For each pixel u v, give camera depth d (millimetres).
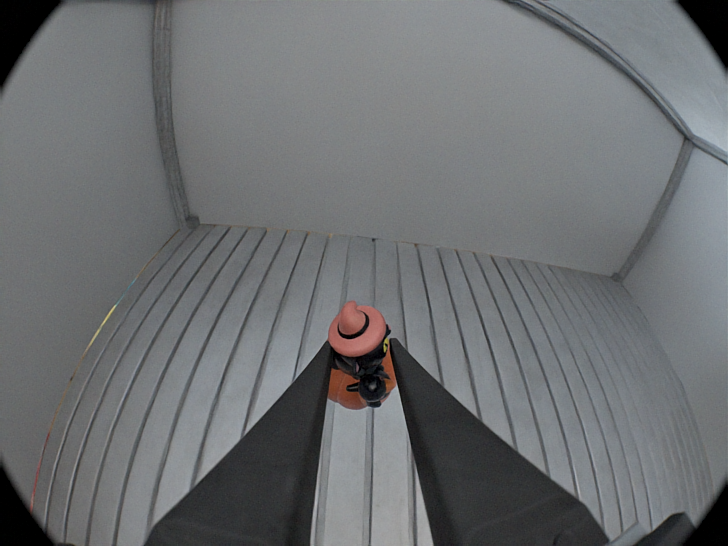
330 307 457
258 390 332
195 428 256
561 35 270
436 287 532
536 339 449
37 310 164
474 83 387
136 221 412
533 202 550
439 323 458
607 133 392
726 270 217
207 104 407
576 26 231
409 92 412
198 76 360
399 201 574
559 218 571
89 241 283
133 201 390
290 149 494
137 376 290
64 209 210
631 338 473
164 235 525
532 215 575
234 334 383
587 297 581
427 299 515
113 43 166
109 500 126
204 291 441
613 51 233
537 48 308
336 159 511
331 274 523
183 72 346
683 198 373
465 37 324
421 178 535
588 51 273
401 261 585
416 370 99
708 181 253
